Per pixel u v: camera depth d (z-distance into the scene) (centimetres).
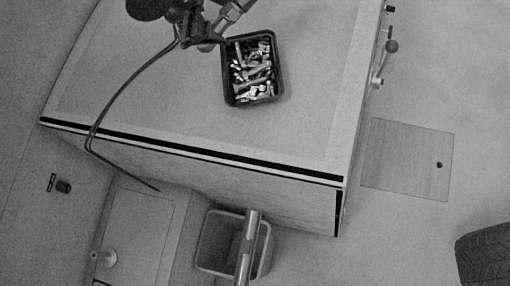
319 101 72.3
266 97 68.8
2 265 64.6
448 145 162.6
